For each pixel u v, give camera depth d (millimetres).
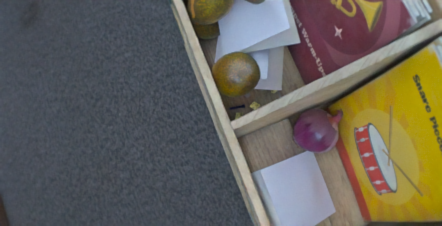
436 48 324
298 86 623
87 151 1360
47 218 1303
